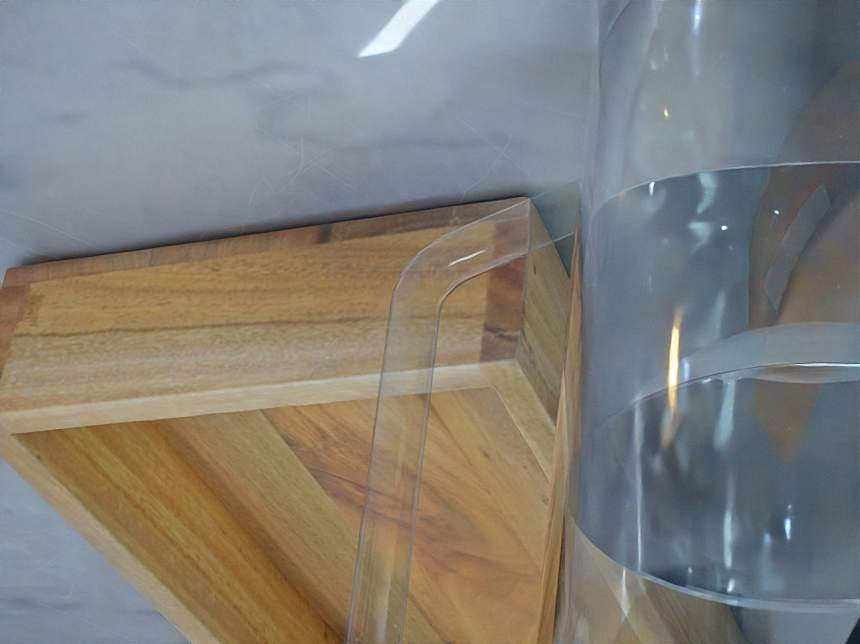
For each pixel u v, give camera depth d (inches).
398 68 16.71
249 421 21.35
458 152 17.62
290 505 22.98
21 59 17.11
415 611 25.17
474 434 21.08
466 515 22.72
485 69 16.60
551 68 16.51
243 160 18.04
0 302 19.42
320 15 16.23
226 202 18.63
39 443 19.33
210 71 16.99
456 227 17.87
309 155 17.88
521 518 22.65
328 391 17.49
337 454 21.78
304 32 16.43
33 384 18.59
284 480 22.45
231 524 23.28
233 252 18.69
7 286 19.54
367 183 18.15
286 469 22.22
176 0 16.25
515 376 16.95
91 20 16.58
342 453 21.74
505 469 21.68
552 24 16.04
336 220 18.70
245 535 23.62
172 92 17.29
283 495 22.78
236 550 23.34
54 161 18.35
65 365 18.59
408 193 18.22
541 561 23.56
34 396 18.49
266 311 18.09
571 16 15.93
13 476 24.00
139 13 16.44
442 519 22.86
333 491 22.55
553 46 16.27
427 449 21.47
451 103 17.04
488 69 16.60
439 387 17.23
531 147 17.45
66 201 18.89
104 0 16.34
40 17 16.61
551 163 17.62
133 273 19.00
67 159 18.30
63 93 17.46
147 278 18.89
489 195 18.12
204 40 16.65
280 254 18.45
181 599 21.86
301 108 17.30
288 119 17.46
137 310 18.69
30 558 26.01
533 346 17.23
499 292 17.24
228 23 16.43
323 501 22.79
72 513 20.17
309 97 17.16
